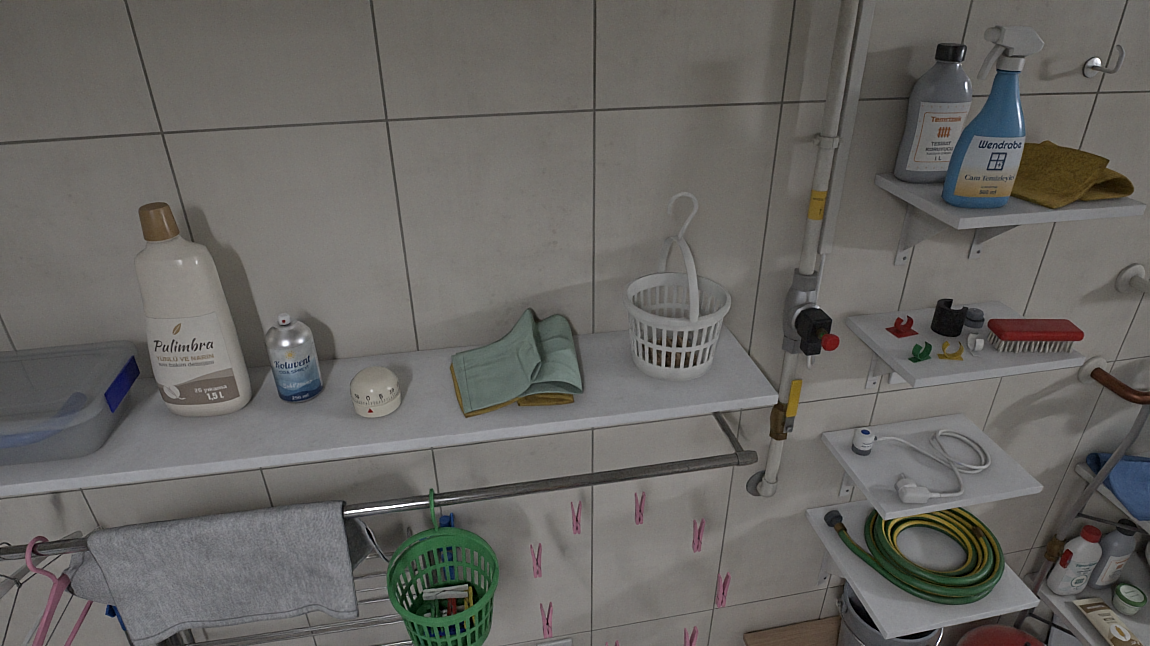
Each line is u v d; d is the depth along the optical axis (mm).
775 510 1509
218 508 1222
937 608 1287
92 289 993
